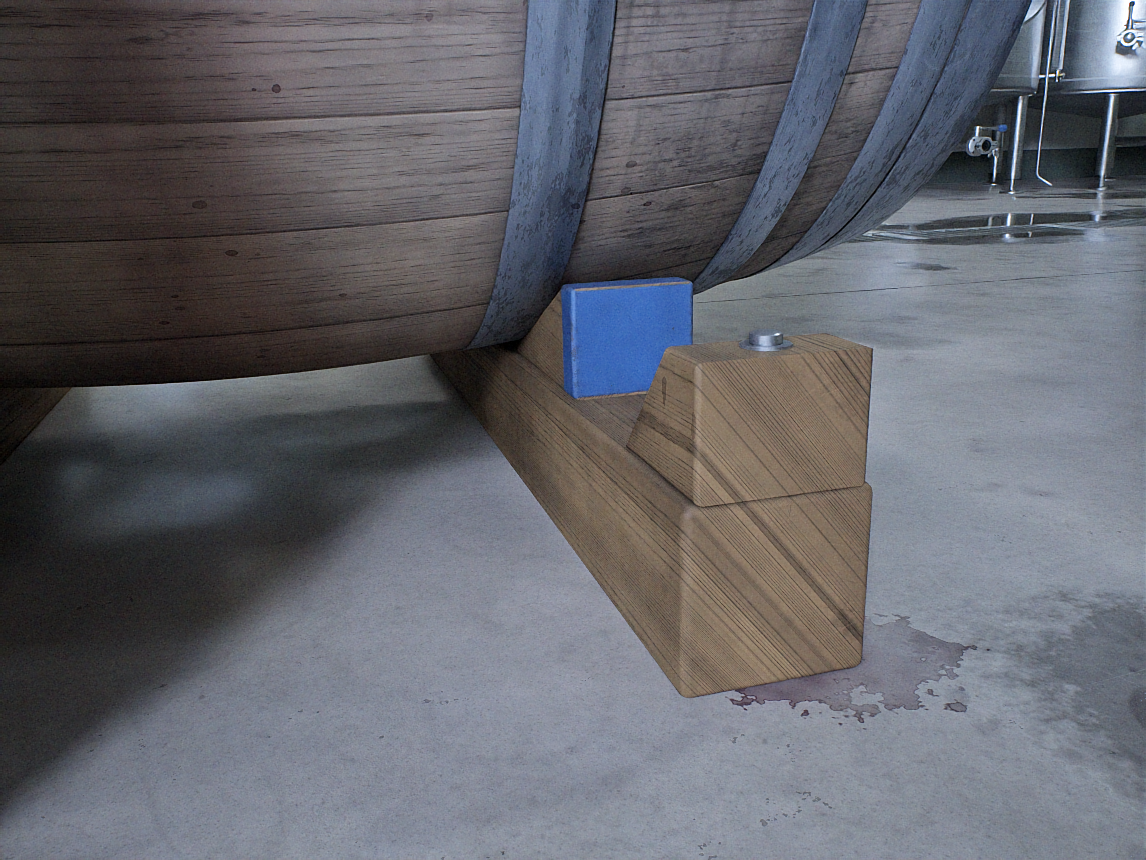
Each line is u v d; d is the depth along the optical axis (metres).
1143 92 4.052
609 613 0.499
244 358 0.580
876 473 0.698
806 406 0.394
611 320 0.556
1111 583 0.517
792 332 1.224
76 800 0.364
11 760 0.389
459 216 0.494
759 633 0.417
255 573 0.558
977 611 0.490
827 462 0.404
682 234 0.578
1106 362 1.018
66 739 0.402
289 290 0.509
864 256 2.006
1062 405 0.860
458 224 0.499
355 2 0.398
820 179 0.587
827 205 0.623
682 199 0.546
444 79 0.432
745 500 0.397
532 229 0.518
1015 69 3.761
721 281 0.693
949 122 0.600
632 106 0.478
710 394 0.380
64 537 0.619
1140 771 0.364
